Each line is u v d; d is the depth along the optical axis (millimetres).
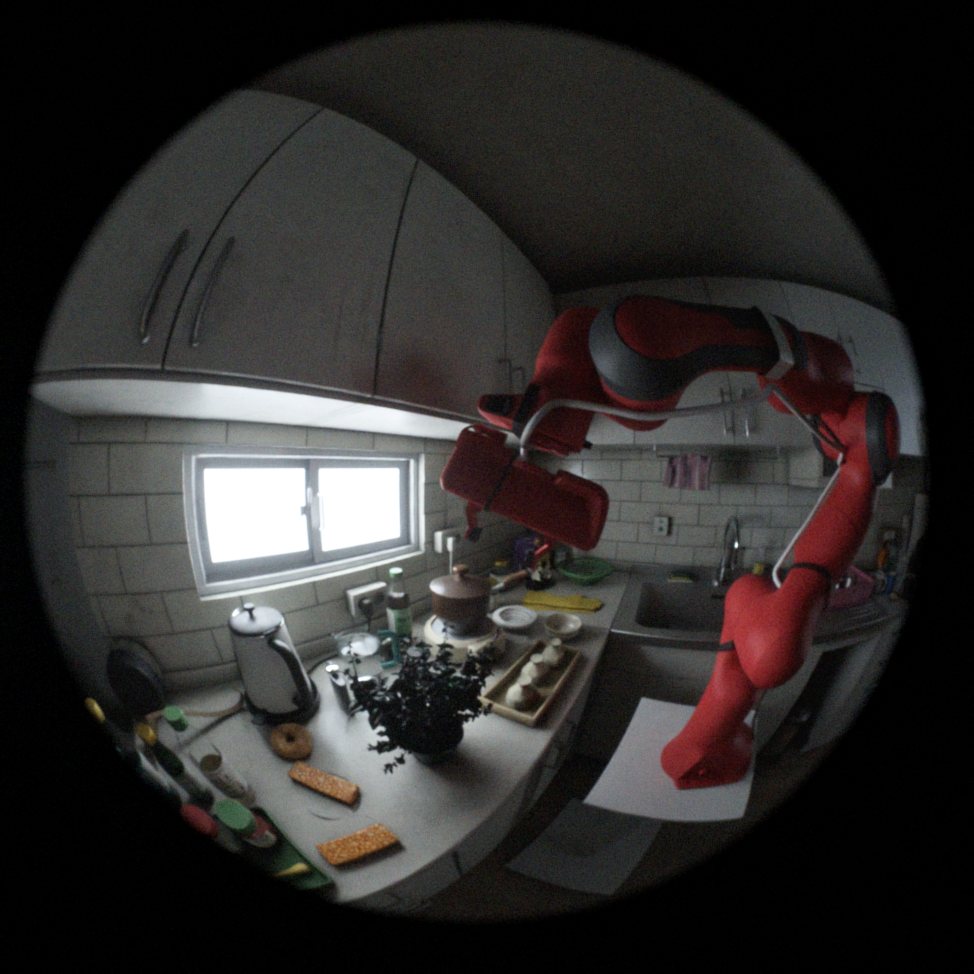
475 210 594
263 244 219
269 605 502
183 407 284
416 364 470
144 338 123
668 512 1131
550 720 413
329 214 284
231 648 397
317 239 283
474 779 272
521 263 817
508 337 731
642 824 183
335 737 325
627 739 348
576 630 695
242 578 487
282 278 258
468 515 343
